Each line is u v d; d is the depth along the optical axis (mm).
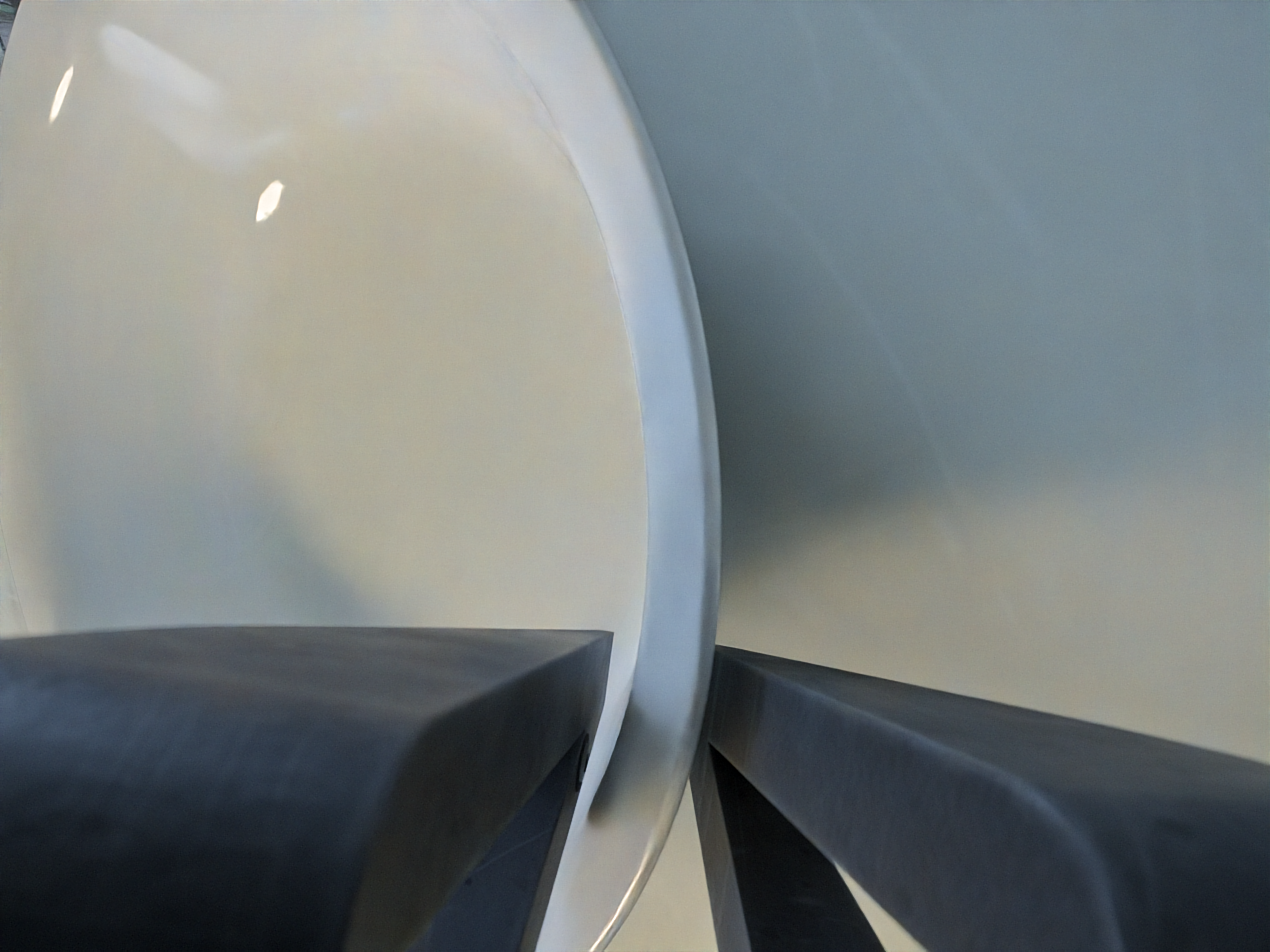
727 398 117
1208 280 84
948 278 98
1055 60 89
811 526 113
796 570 115
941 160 97
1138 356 88
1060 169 90
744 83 110
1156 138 85
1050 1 89
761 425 115
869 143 101
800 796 57
